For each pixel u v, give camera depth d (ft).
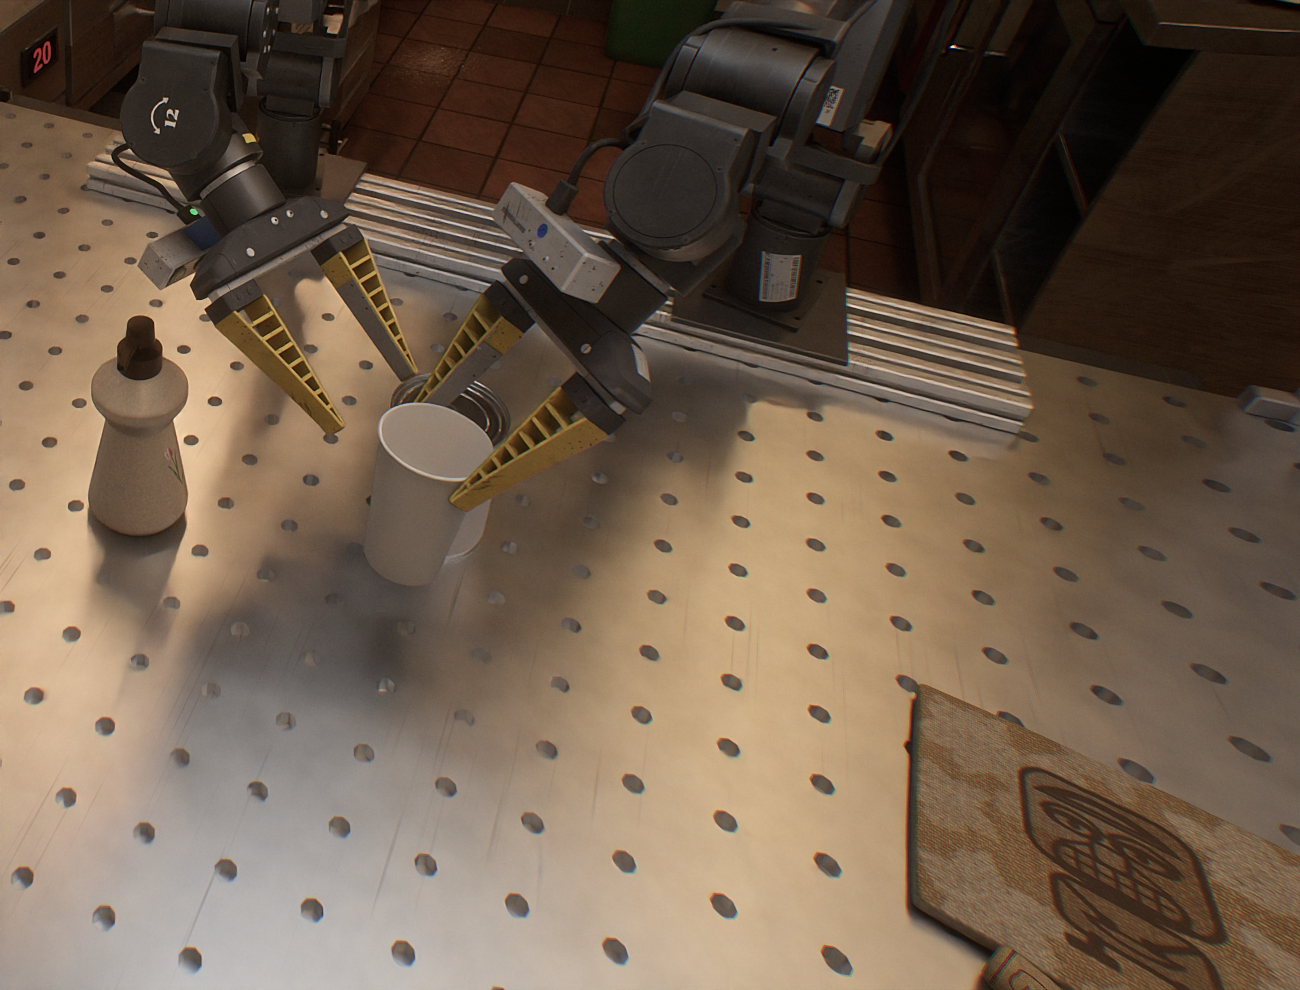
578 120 10.892
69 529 2.861
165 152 2.275
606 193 2.032
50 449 3.080
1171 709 2.616
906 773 2.434
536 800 2.342
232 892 2.178
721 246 2.157
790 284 3.386
